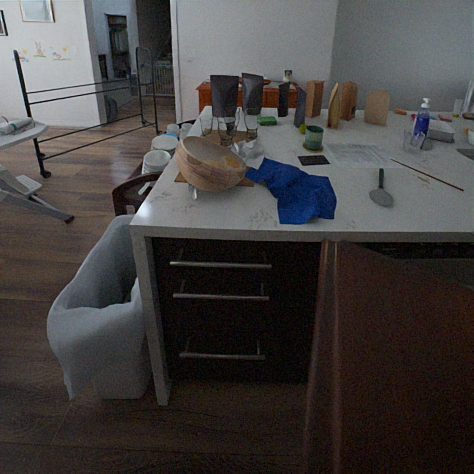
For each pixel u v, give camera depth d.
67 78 2.831
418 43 3.013
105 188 1.818
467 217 0.591
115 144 2.554
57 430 0.676
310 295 0.641
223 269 0.617
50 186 1.807
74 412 0.713
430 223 0.571
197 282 0.630
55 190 1.764
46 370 0.803
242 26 2.666
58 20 2.656
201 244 0.595
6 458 0.623
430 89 3.169
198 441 0.670
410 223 0.571
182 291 0.600
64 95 2.887
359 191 0.693
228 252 0.601
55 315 0.587
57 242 1.321
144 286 0.596
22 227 1.410
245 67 2.784
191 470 0.621
